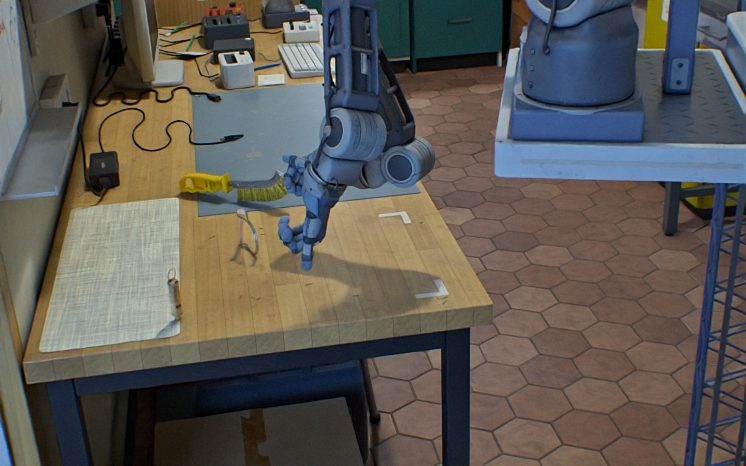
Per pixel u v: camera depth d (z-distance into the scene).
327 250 1.731
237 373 1.544
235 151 2.187
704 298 1.827
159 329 1.505
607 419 2.586
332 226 1.820
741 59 1.421
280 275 1.653
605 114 1.205
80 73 2.500
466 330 1.582
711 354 2.844
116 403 2.482
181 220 1.870
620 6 1.223
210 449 2.080
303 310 1.544
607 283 3.245
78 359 1.452
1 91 1.471
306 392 2.318
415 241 1.750
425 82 5.334
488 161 4.261
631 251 3.446
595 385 2.727
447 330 1.576
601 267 3.347
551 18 1.186
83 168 1.935
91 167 2.052
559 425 2.571
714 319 3.016
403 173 1.595
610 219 3.687
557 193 3.923
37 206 1.721
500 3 5.379
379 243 1.748
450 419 1.649
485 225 3.682
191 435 2.128
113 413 2.405
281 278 1.643
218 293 1.605
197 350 1.481
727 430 2.525
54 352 1.460
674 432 2.530
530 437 2.530
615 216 3.709
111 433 2.331
